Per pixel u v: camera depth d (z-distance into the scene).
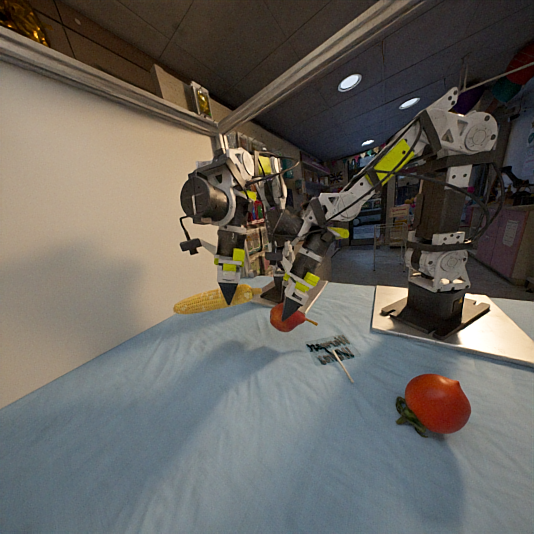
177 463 0.224
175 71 1.327
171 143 0.610
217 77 1.447
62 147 0.406
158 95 0.969
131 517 0.186
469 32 1.411
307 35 1.226
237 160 0.285
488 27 1.390
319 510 0.172
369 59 1.517
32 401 0.357
